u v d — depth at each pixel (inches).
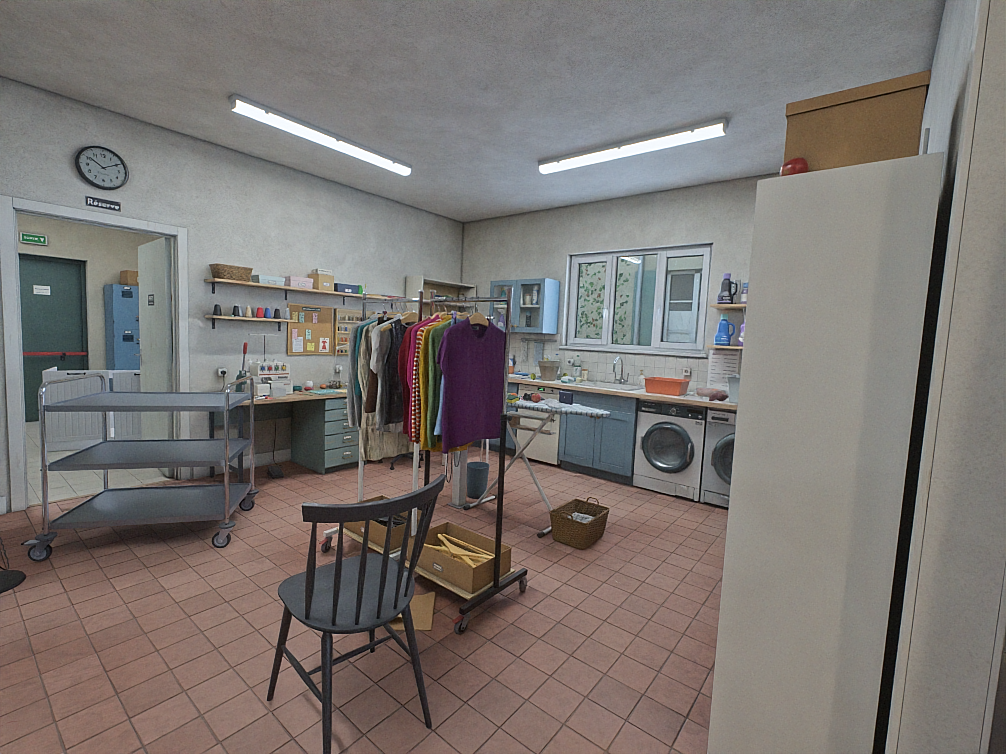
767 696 51.78
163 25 94.17
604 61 99.61
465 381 88.55
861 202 45.04
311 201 183.66
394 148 152.57
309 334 187.03
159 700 65.81
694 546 123.58
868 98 48.22
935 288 48.95
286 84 115.09
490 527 129.84
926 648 38.53
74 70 113.01
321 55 102.11
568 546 120.25
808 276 47.95
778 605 50.77
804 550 49.06
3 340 121.79
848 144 49.39
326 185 187.98
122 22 93.81
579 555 115.49
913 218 42.73
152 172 143.30
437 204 217.28
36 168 123.78
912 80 45.89
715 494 153.38
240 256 165.06
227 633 80.65
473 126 133.73
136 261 251.25
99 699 65.50
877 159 47.95
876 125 47.90
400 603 61.81
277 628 82.54
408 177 180.83
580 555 115.51
